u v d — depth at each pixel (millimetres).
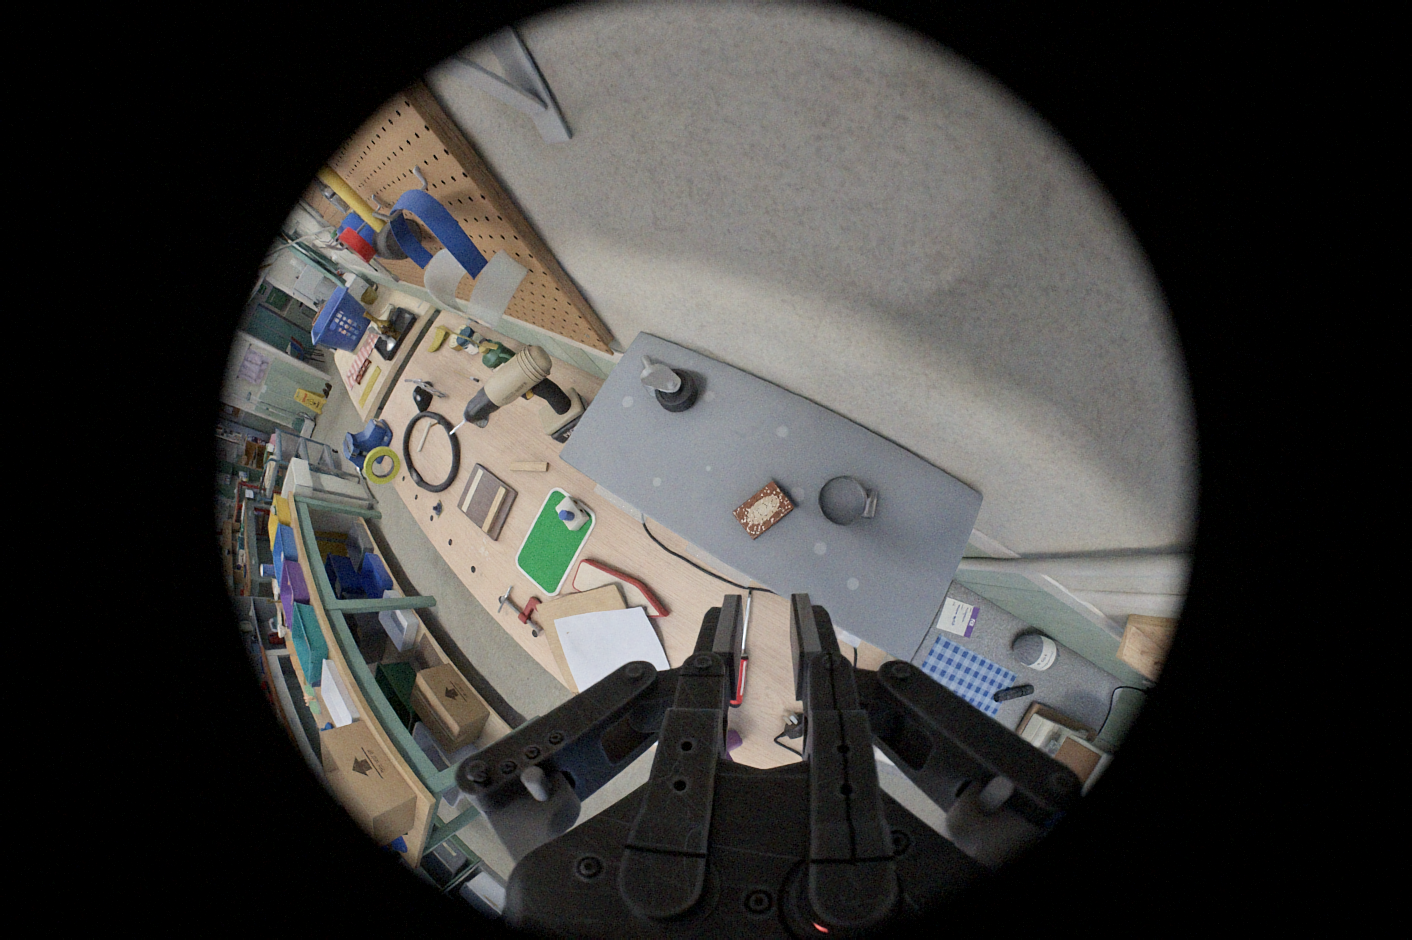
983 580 472
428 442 782
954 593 602
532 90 84
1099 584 206
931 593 232
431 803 572
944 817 894
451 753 1075
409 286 845
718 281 207
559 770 52
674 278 228
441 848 1047
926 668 576
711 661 81
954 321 127
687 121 96
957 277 105
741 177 118
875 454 266
